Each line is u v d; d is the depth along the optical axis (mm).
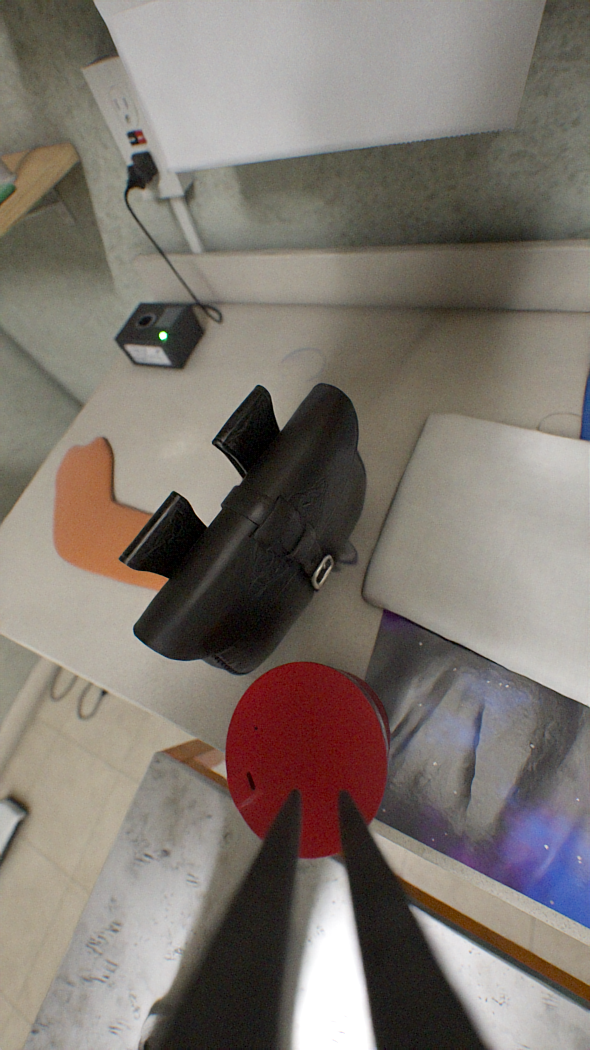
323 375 457
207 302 583
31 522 464
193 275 545
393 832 253
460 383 404
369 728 176
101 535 416
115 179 488
